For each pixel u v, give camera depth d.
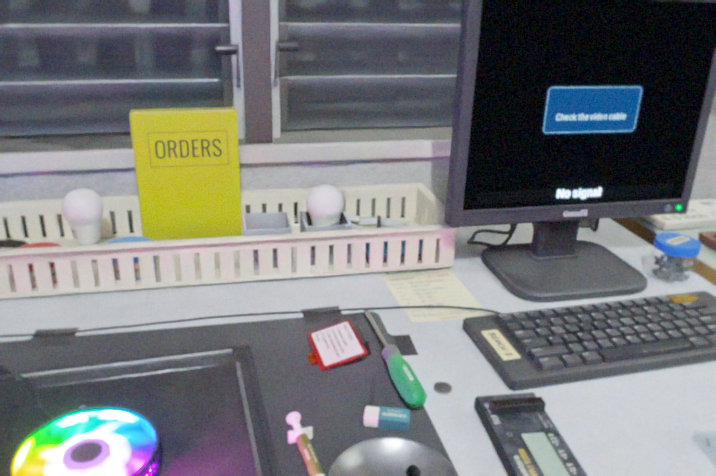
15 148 0.981
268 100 1.016
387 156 1.075
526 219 0.875
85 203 0.863
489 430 0.593
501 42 0.771
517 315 0.773
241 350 0.719
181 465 0.551
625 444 0.595
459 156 0.816
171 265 0.844
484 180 0.838
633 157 0.873
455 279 0.907
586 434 0.607
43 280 0.815
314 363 0.697
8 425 0.588
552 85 0.807
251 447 0.572
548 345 0.716
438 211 0.973
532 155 0.839
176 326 0.771
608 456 0.580
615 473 0.560
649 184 0.895
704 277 0.986
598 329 0.751
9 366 0.679
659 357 0.706
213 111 0.940
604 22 0.789
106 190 1.012
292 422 0.598
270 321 0.782
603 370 0.686
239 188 0.977
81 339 0.733
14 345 0.717
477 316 0.782
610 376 0.693
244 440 0.583
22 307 0.802
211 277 0.863
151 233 0.975
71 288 0.827
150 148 0.926
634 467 0.567
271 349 0.725
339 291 0.865
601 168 0.869
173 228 0.979
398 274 0.917
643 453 0.584
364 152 1.064
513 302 0.849
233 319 0.790
